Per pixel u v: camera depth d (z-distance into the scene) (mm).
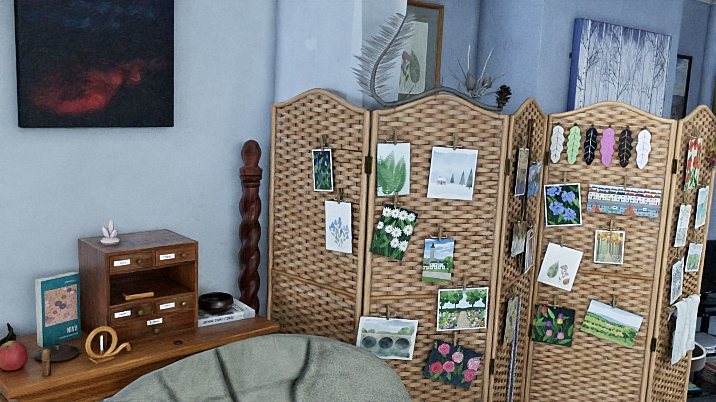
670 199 2326
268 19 2266
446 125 1981
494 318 2126
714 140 2509
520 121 2118
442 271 2040
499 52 2937
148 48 1969
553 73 2885
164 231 2013
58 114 1827
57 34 1795
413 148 1972
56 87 1814
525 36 2837
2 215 1798
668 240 2348
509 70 2907
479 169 2027
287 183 2192
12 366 1608
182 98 2098
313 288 2147
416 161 1977
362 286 2008
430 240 2013
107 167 1970
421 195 2001
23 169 1817
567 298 2463
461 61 2963
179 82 2083
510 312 2222
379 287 2019
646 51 3344
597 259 2400
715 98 4623
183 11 2058
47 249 1889
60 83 1819
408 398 1767
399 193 1968
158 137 2063
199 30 2103
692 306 2549
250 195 2197
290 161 2169
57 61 1805
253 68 2255
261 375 1714
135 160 2025
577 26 2926
